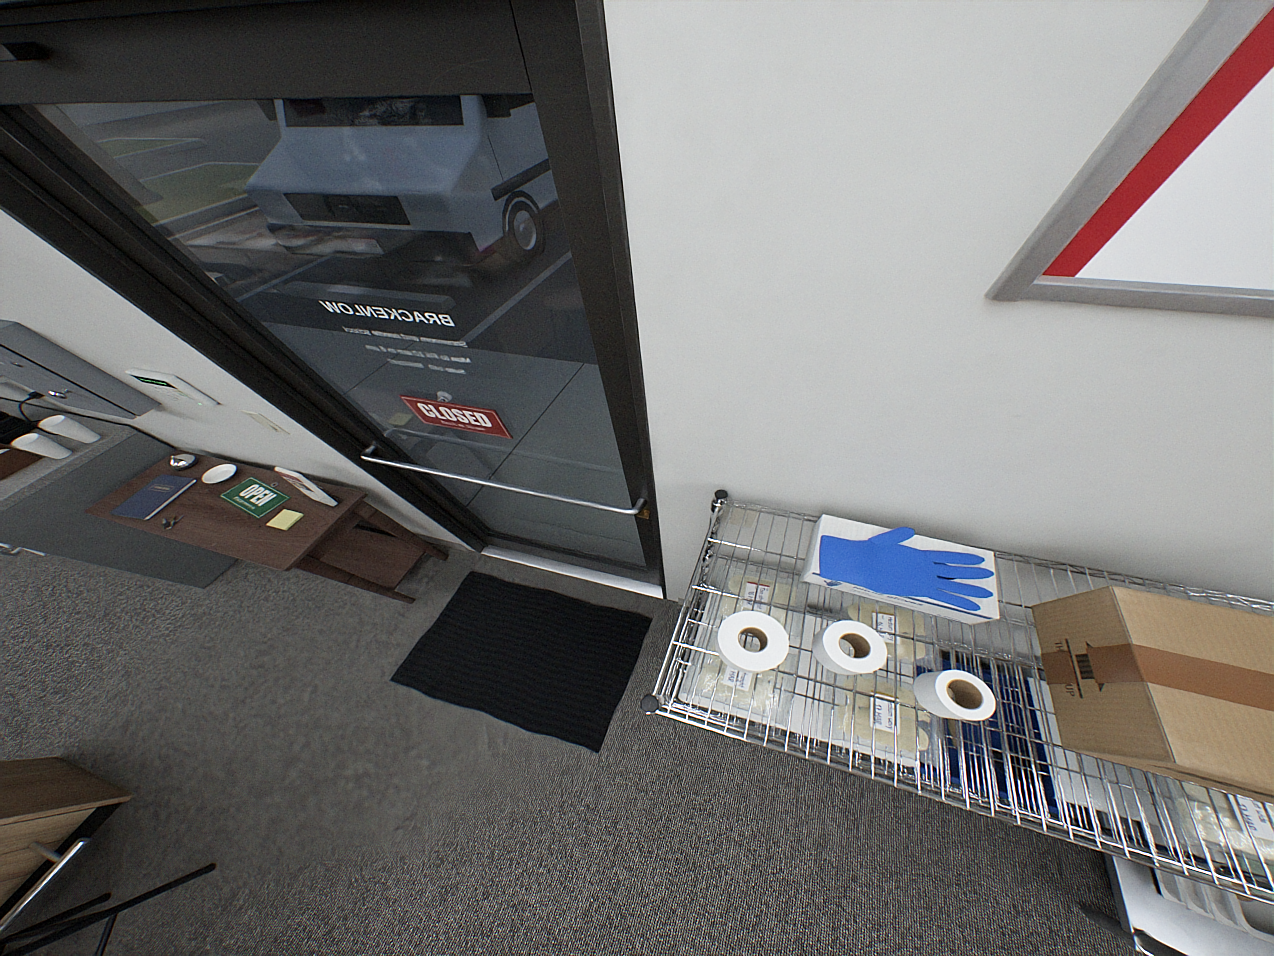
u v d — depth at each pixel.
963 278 0.362
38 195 0.643
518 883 1.325
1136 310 0.349
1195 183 0.270
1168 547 0.617
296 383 1.036
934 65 0.258
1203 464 0.469
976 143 0.284
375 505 1.813
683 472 0.808
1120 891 1.136
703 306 0.459
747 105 0.298
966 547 0.648
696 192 0.358
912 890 1.276
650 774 1.497
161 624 1.964
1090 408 0.443
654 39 0.281
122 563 1.765
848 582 0.616
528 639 1.833
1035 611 0.632
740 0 0.255
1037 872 1.289
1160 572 0.680
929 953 1.191
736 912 1.262
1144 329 0.360
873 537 0.662
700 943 1.224
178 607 2.018
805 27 0.258
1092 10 0.225
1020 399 0.457
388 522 1.685
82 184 0.637
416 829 1.425
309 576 2.099
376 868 1.364
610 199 0.377
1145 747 0.434
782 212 0.354
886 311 0.408
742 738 0.548
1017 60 0.247
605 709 1.635
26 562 2.235
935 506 0.683
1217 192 0.271
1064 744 0.522
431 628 1.882
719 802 1.436
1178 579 0.684
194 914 1.312
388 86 0.394
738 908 1.267
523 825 1.419
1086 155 0.275
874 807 1.409
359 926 1.278
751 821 1.399
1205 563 0.628
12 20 0.416
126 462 1.689
